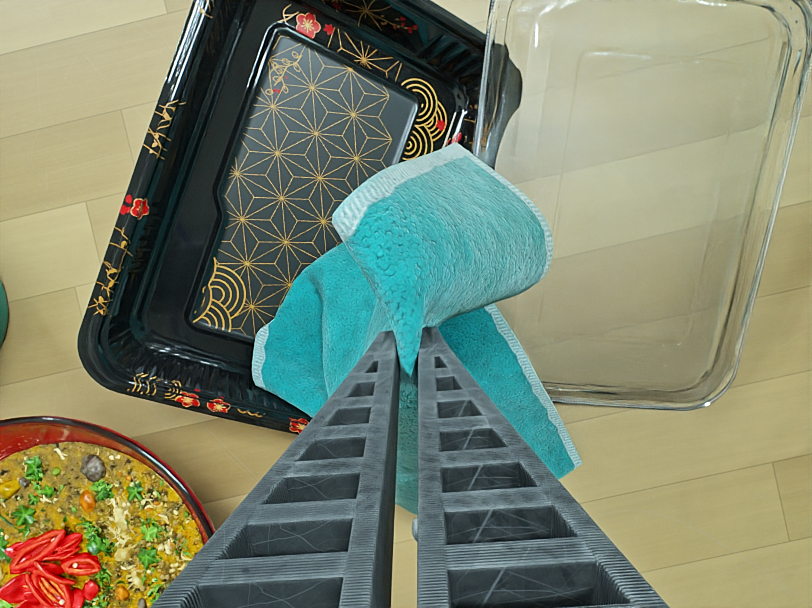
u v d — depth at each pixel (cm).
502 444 8.2
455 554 6.2
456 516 6.9
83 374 30.3
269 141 26.2
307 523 6.9
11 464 27.3
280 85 26.0
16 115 30.1
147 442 30.3
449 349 11.4
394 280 11.3
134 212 22.0
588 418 29.7
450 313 13.8
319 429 8.9
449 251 12.6
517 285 16.3
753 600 29.7
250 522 7.0
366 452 8.2
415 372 11.7
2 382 30.4
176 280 25.9
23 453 27.2
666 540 29.7
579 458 29.3
